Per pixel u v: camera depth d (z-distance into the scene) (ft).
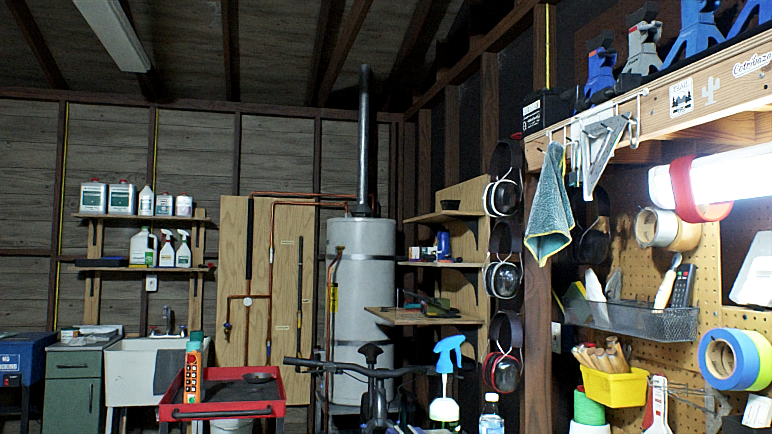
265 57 14.080
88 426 11.848
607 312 5.201
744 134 4.300
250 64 14.313
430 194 14.052
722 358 4.120
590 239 5.455
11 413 13.441
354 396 12.954
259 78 14.883
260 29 13.115
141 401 11.934
